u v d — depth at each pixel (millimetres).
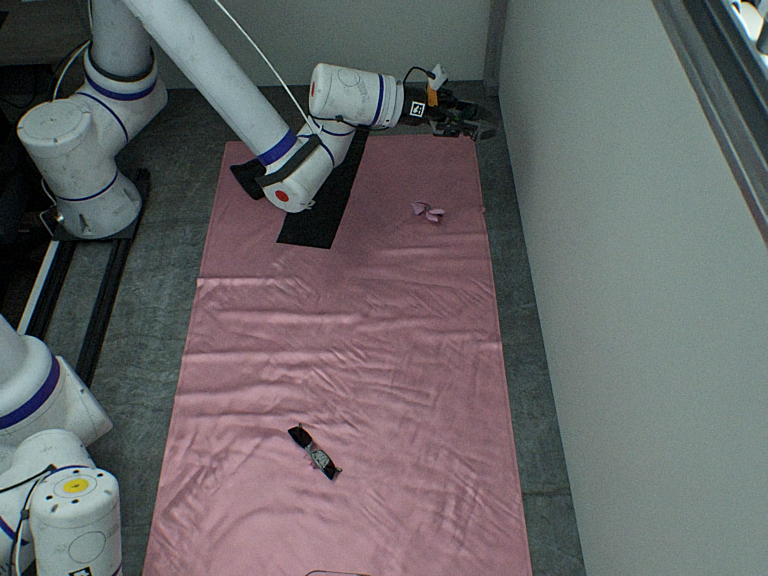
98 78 1455
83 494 811
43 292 1522
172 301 1537
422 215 1681
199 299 1537
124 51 1395
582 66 1101
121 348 1462
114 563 848
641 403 875
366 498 1250
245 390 1386
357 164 1797
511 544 1194
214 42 1143
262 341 1465
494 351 1437
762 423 585
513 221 1664
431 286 1546
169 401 1382
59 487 820
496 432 1324
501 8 1784
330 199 1719
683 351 743
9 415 968
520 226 1653
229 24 1848
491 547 1192
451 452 1301
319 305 1520
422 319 1487
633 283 893
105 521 815
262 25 1853
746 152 526
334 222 1670
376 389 1388
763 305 578
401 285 1550
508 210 1687
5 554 872
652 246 824
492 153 1815
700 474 709
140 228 1676
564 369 1274
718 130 570
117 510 840
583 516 1169
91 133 1455
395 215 1683
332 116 1258
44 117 1448
